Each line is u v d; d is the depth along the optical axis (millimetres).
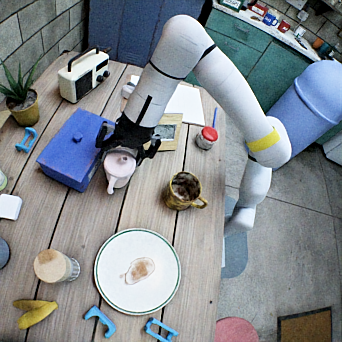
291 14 1437
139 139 408
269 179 575
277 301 1274
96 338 378
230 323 720
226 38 1399
